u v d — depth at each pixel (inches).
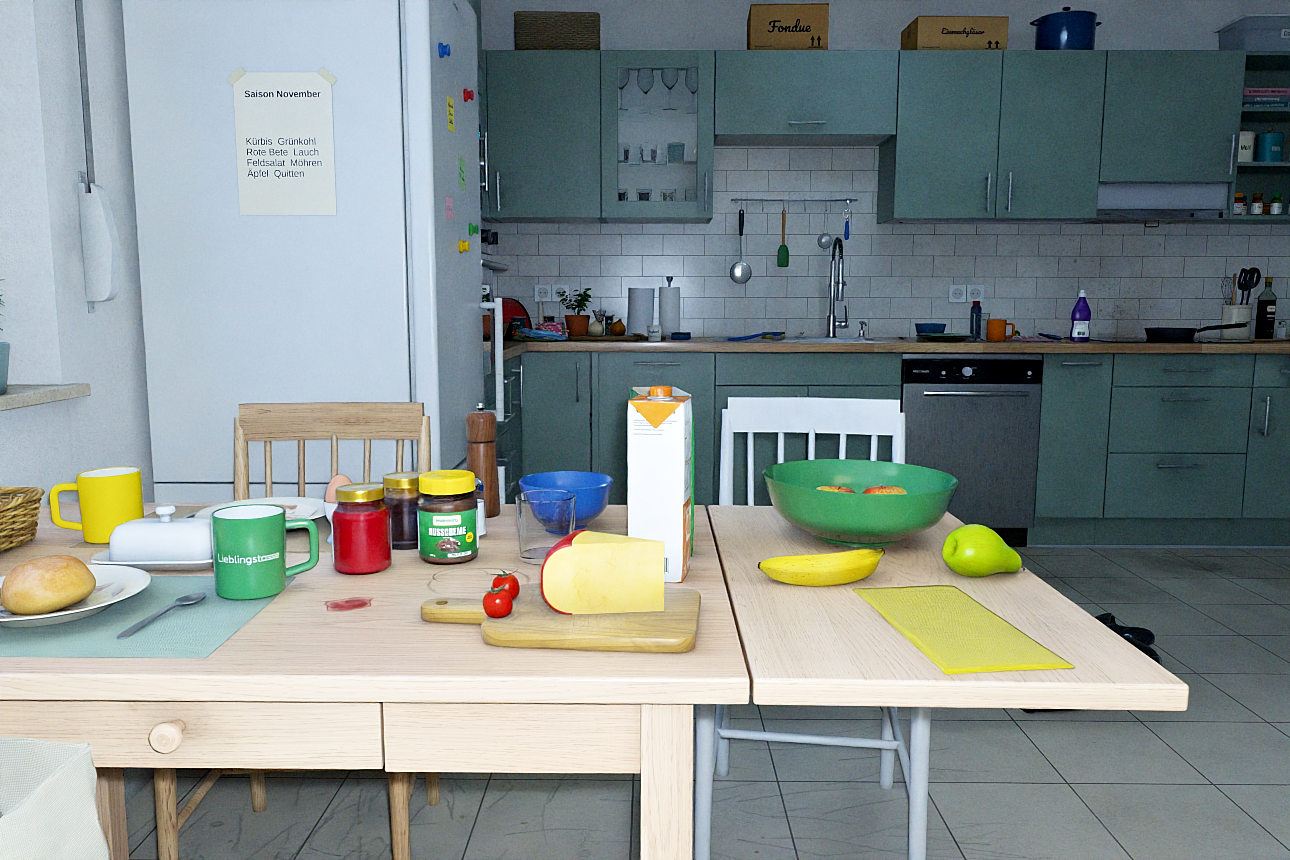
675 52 165.52
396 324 83.46
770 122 166.88
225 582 43.06
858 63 165.45
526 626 38.22
